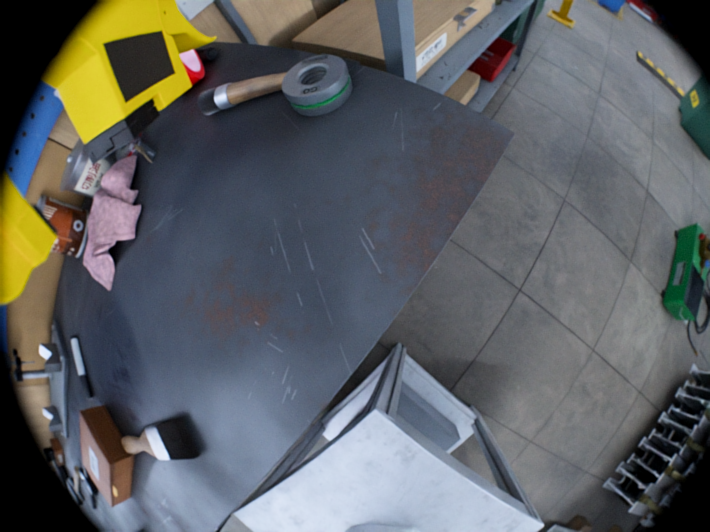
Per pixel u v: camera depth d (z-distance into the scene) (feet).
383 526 0.942
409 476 0.996
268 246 0.724
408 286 0.650
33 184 0.607
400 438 1.038
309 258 0.699
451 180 0.672
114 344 0.807
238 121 0.833
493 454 1.727
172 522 0.631
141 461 0.704
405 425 1.147
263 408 0.658
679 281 2.257
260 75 0.867
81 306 0.915
